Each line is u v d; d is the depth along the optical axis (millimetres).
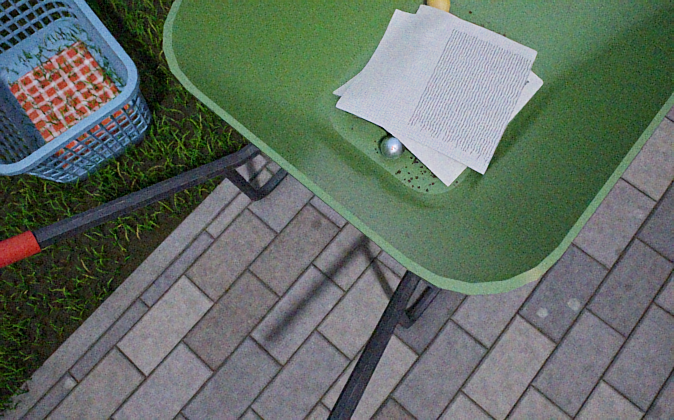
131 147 1244
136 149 1225
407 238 606
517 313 1101
